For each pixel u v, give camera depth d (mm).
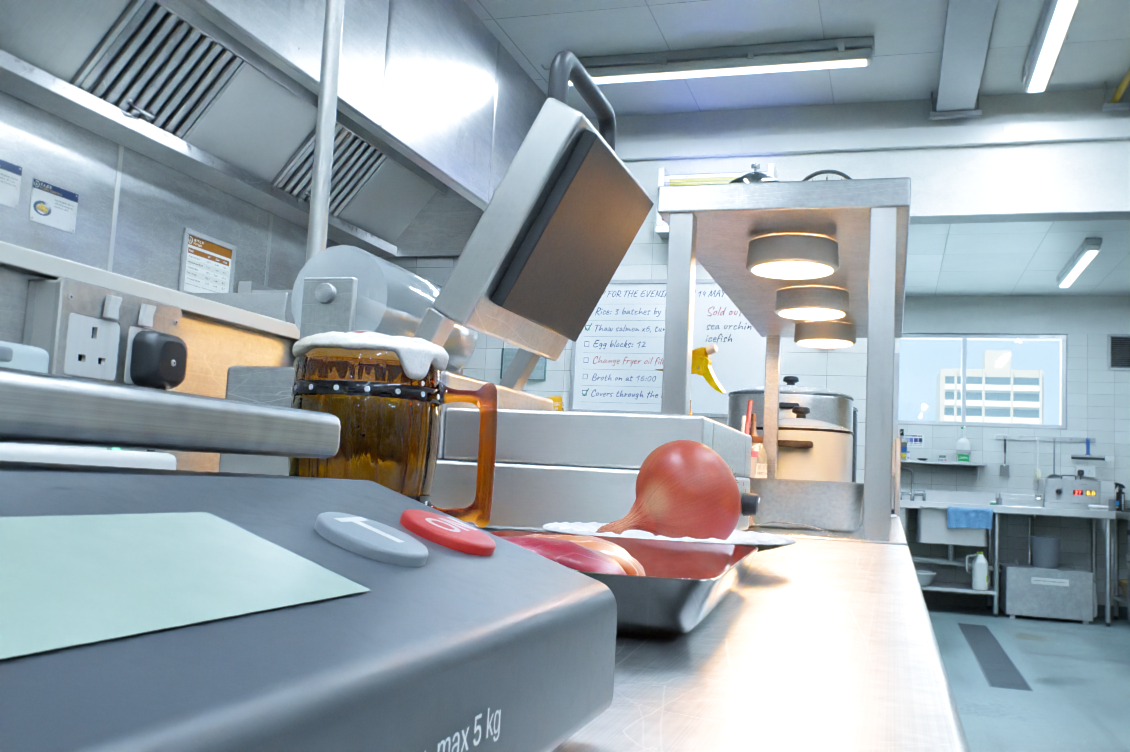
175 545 135
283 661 110
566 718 186
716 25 3895
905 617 450
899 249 1414
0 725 77
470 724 143
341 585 145
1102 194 4261
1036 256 7313
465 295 856
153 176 3686
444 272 5101
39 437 157
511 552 216
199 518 152
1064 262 7452
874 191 1211
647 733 219
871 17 3765
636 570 421
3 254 789
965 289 8601
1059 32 3618
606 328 4820
